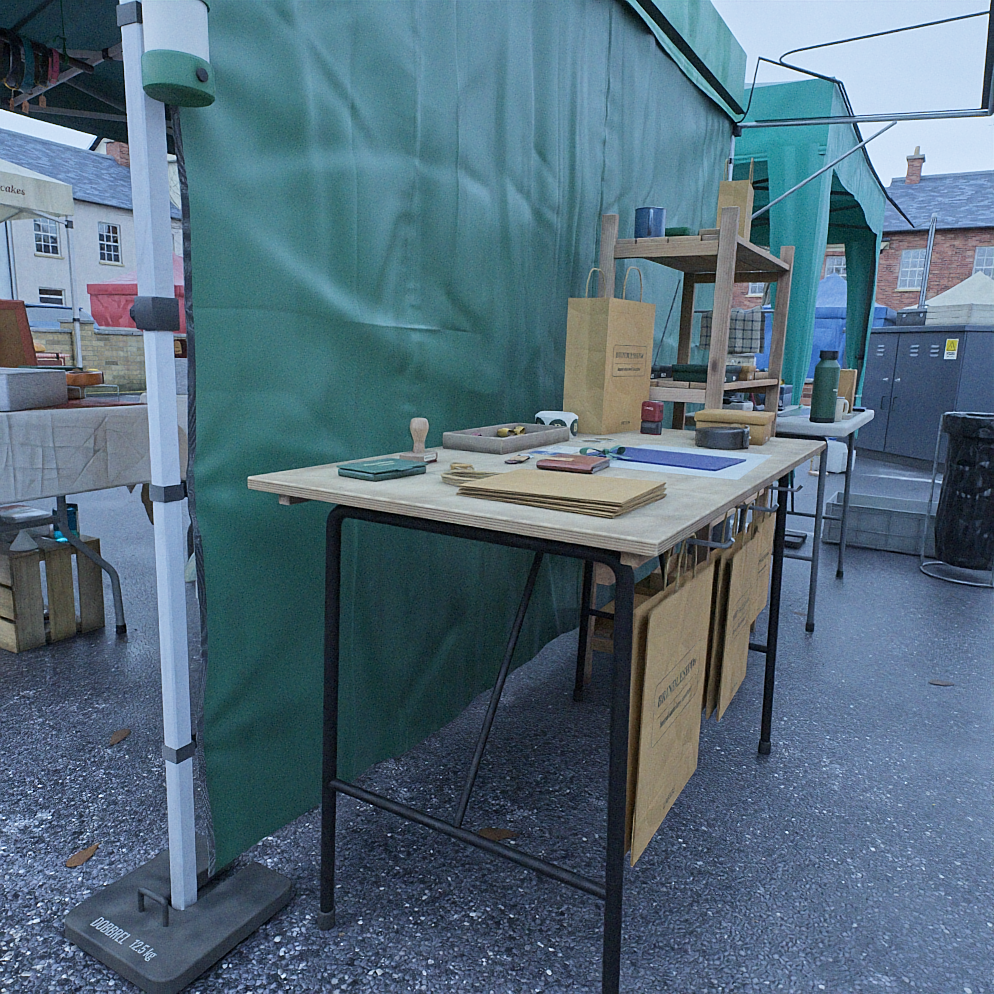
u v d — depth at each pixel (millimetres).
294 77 1247
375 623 1618
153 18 976
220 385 1203
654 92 2578
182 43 984
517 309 1958
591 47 2146
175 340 2800
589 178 2206
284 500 1096
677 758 1254
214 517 1226
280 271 1261
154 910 1257
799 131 3735
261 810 1402
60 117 3839
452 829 1114
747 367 2239
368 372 1498
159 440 1129
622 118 2372
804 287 3818
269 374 1288
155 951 1175
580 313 1788
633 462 1358
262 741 1386
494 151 1798
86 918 1237
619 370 1819
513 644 1192
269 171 1231
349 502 996
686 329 2671
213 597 1243
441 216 1626
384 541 1602
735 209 1847
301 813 1498
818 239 3788
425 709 1839
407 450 1631
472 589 1934
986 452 3320
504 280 1902
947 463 3484
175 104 1055
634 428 1926
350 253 1403
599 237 2348
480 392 1841
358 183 1396
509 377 1984
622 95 2359
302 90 1262
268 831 1429
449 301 1709
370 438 1522
